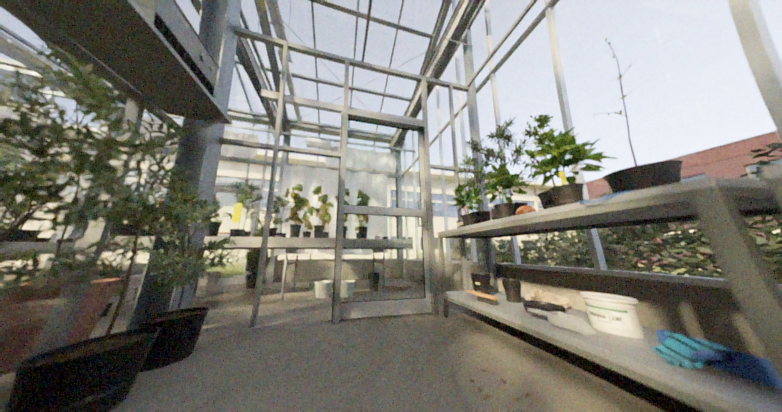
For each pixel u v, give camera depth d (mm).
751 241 590
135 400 900
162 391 935
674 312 1098
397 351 1200
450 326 1615
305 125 5048
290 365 1068
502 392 873
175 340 1157
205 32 1850
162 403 864
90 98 765
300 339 1381
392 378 947
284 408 785
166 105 1390
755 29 1004
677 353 796
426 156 2235
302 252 4356
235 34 1998
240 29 1994
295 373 997
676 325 1094
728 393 630
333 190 4839
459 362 1089
